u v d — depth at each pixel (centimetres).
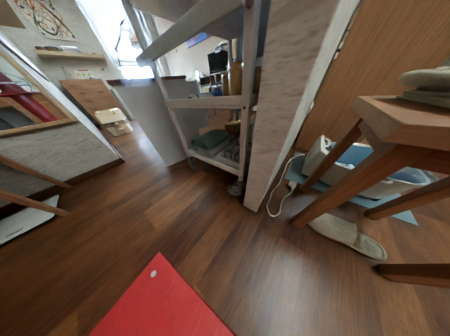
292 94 15.2
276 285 30.0
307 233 39.6
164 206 55.7
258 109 19.5
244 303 28.0
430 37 34.8
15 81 48.6
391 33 38.4
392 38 38.8
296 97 15.1
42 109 56.7
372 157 16.9
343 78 51.9
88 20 206.0
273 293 28.9
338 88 54.9
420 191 29.0
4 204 59.3
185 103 36.4
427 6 32.4
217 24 39.7
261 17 38.2
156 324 25.8
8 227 51.0
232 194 55.6
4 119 50.0
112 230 47.7
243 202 50.0
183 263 36.2
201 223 46.9
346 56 47.5
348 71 49.7
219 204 53.7
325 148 50.1
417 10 33.6
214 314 26.3
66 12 183.7
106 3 211.5
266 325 24.9
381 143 17.4
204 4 14.4
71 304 30.3
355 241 34.8
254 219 46.0
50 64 191.7
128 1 25.8
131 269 35.9
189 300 28.5
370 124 16.7
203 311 26.8
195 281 32.3
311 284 29.4
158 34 288.5
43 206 48.5
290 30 11.7
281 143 20.9
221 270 33.9
